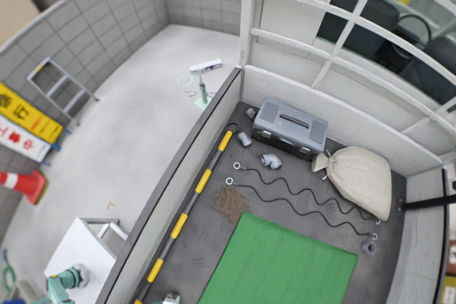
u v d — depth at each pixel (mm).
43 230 1241
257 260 707
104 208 1395
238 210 817
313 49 593
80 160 1596
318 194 843
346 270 661
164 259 695
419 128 620
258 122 816
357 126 793
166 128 1756
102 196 1442
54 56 1273
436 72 410
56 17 1071
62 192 1435
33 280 989
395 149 756
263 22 631
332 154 939
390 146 763
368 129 765
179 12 2436
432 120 538
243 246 729
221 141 972
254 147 957
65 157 1609
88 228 888
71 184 1478
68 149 1653
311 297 624
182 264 705
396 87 524
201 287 661
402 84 522
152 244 667
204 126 710
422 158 674
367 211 792
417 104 503
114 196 1448
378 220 765
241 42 710
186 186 816
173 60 2233
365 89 657
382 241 713
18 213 1279
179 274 684
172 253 725
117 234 1303
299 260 706
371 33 474
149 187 1495
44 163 1473
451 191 1273
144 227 529
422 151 642
